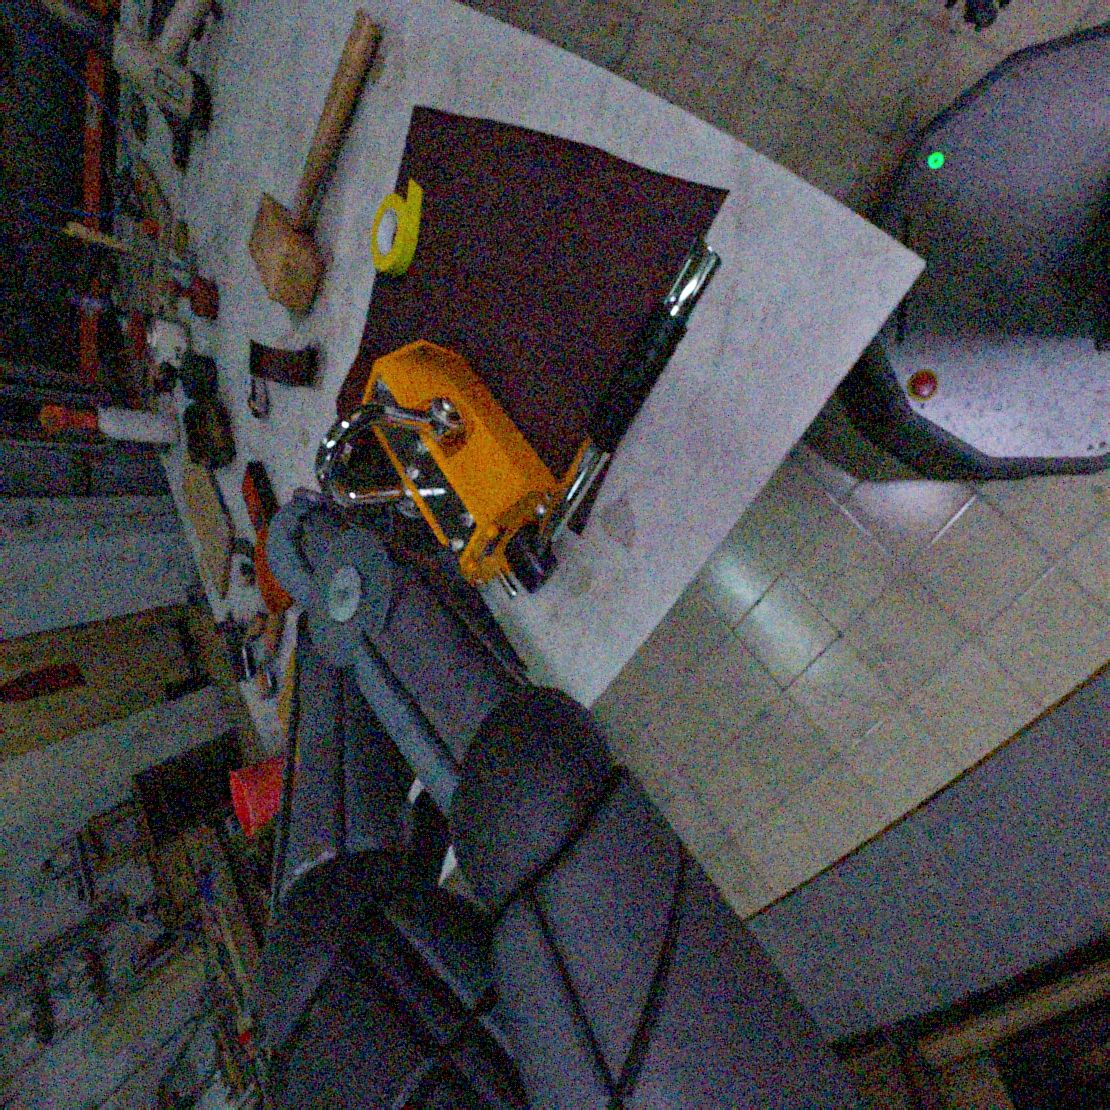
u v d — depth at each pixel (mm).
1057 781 668
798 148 807
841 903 906
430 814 122
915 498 765
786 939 987
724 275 235
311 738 62
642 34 955
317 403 507
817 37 759
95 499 1935
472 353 350
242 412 657
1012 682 698
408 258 374
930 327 556
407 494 283
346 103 396
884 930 857
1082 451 474
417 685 52
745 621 982
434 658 54
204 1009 2394
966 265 523
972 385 535
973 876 754
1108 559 606
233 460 701
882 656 823
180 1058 2167
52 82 871
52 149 935
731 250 231
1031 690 682
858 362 652
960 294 531
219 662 3480
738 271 231
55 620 1841
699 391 251
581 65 268
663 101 242
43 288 1070
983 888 745
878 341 596
